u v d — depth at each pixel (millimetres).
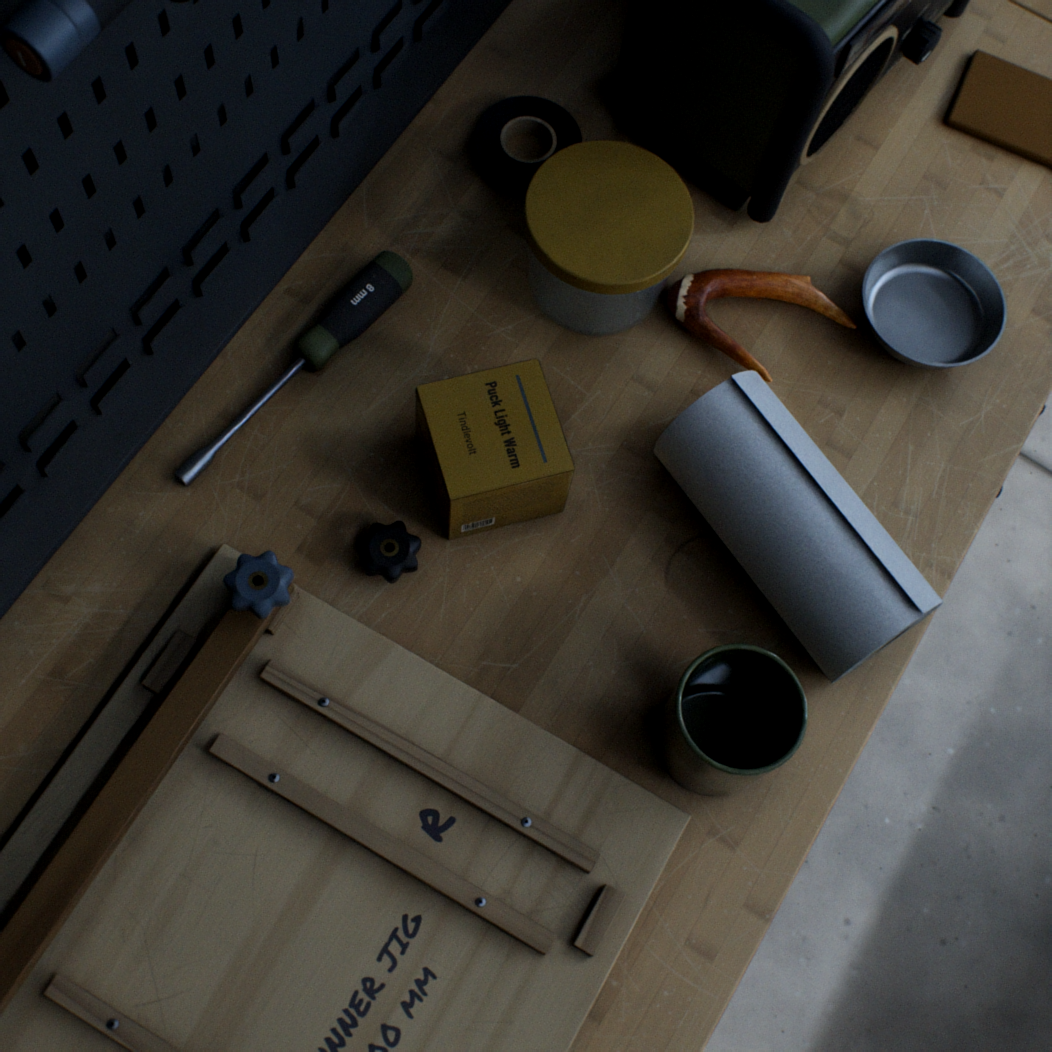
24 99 607
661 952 832
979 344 989
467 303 987
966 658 1926
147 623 882
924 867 1814
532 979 803
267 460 930
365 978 796
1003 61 1098
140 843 814
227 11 718
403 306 982
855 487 957
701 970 830
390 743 838
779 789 874
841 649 840
